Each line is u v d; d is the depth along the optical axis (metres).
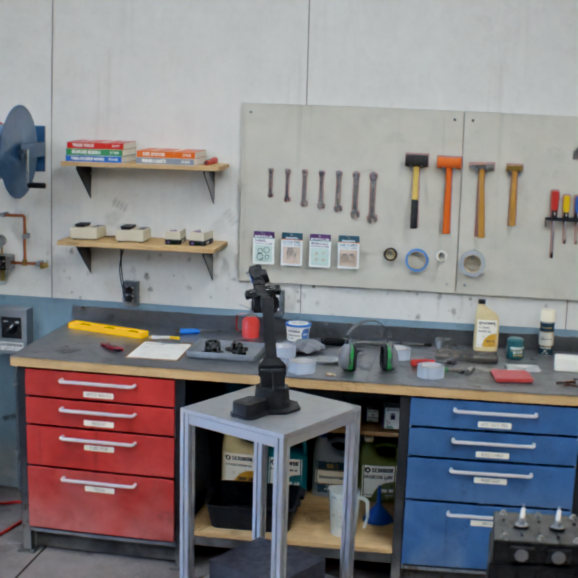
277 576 3.987
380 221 5.109
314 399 4.334
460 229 5.054
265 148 5.140
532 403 4.801
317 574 4.319
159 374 4.625
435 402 4.458
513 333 5.108
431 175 5.035
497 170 4.982
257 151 5.149
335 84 5.063
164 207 5.295
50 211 5.394
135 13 5.160
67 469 4.786
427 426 4.853
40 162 5.355
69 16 5.214
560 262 5.003
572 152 4.912
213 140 5.201
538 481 4.442
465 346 5.132
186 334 5.215
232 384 5.184
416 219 5.020
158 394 4.649
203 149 5.216
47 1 5.219
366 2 4.977
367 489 5.145
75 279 5.431
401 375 4.590
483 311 5.008
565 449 4.402
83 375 4.691
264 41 5.083
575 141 4.901
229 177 5.218
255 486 4.585
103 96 5.253
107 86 5.241
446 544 4.552
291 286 5.257
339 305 5.234
